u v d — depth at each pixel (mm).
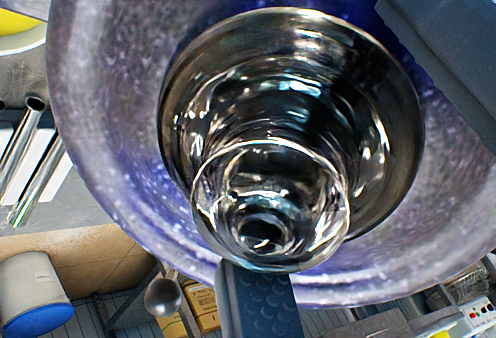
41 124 514
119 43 147
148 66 143
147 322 3381
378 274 171
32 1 158
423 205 149
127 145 160
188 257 180
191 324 2687
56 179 580
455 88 89
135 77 146
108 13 146
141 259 3212
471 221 157
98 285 3243
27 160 535
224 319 139
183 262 181
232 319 135
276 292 144
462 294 4136
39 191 571
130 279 3375
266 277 147
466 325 3915
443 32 94
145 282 2920
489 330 4090
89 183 172
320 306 180
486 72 82
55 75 156
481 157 145
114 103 155
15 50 406
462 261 162
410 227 155
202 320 2990
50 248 2660
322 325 4116
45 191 589
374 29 128
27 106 479
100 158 168
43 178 558
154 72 143
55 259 2769
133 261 3186
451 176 145
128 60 146
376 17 127
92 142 165
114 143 164
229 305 139
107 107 158
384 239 157
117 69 150
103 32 149
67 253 2774
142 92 146
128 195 173
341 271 173
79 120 162
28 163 540
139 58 144
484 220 155
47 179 562
